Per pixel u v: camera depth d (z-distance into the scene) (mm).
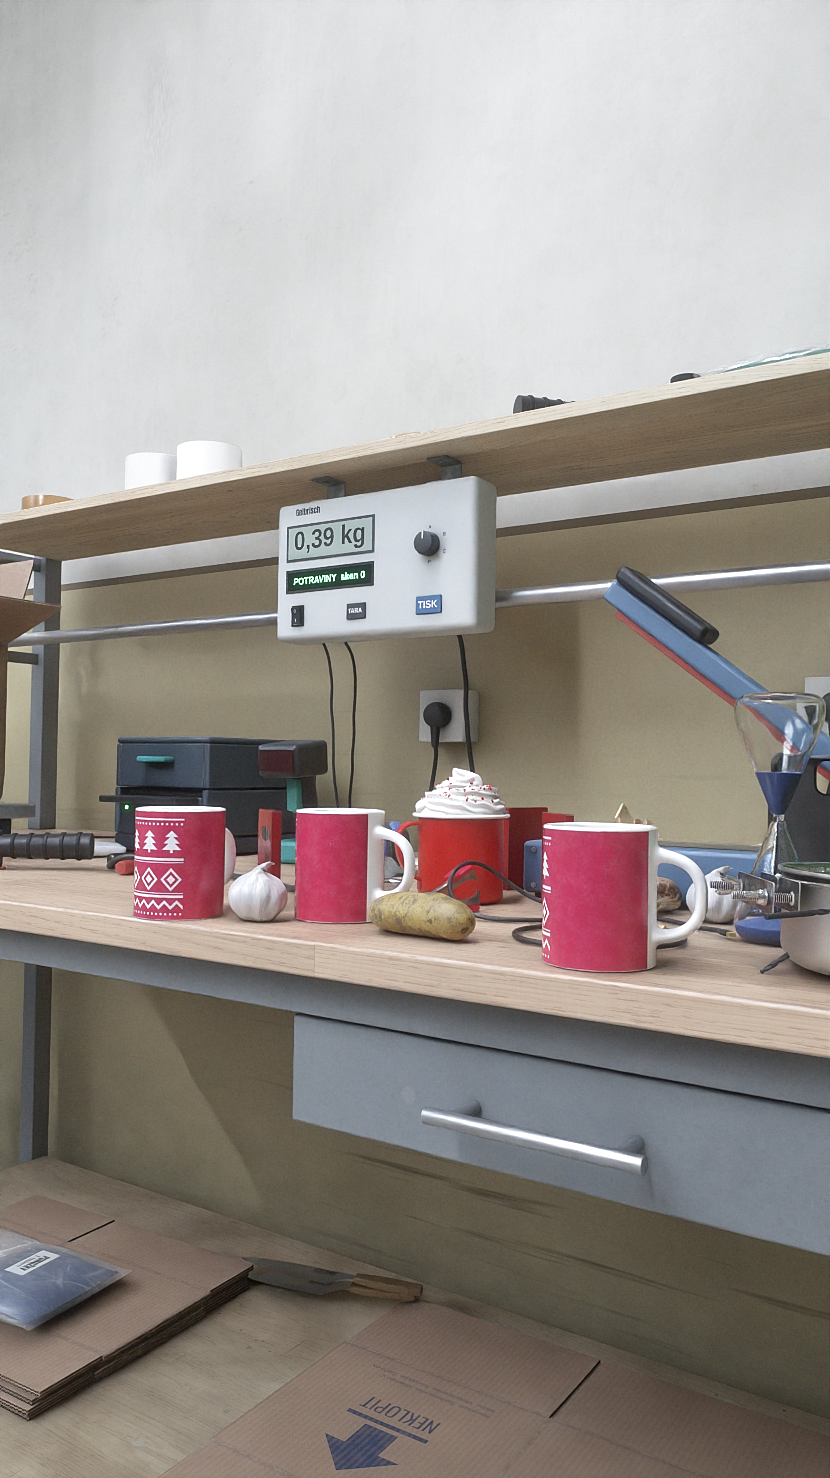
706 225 1531
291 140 1977
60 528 1906
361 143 1885
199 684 2070
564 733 1633
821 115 1445
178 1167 2065
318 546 1524
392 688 1815
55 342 2346
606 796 1592
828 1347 1396
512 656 1687
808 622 1436
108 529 1908
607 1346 1489
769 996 653
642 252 1584
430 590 1416
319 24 1947
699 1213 702
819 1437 1223
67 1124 2250
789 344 1461
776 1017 633
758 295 1486
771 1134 678
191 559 2092
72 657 2284
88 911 982
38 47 2410
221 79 2083
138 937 940
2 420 2445
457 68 1777
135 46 2227
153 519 1825
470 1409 1266
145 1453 1242
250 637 2000
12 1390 1321
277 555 1968
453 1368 1352
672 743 1537
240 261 2041
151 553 2156
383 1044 847
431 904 841
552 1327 1537
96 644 2242
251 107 2037
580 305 1638
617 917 721
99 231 2274
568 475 1513
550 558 1655
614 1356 1464
